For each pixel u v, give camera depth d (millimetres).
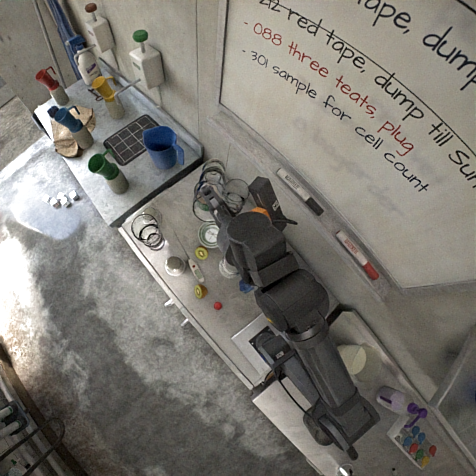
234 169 773
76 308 1597
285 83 354
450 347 377
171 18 451
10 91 2136
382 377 658
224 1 302
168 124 915
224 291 755
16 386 1352
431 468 539
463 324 321
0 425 982
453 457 541
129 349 1524
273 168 513
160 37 541
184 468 1282
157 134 804
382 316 562
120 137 917
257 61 363
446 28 133
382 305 536
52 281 1649
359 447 591
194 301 747
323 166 419
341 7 195
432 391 514
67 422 1360
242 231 291
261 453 1307
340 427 278
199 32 427
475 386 250
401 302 461
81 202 1823
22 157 1971
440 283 319
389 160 289
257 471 1266
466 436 227
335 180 416
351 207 423
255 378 678
